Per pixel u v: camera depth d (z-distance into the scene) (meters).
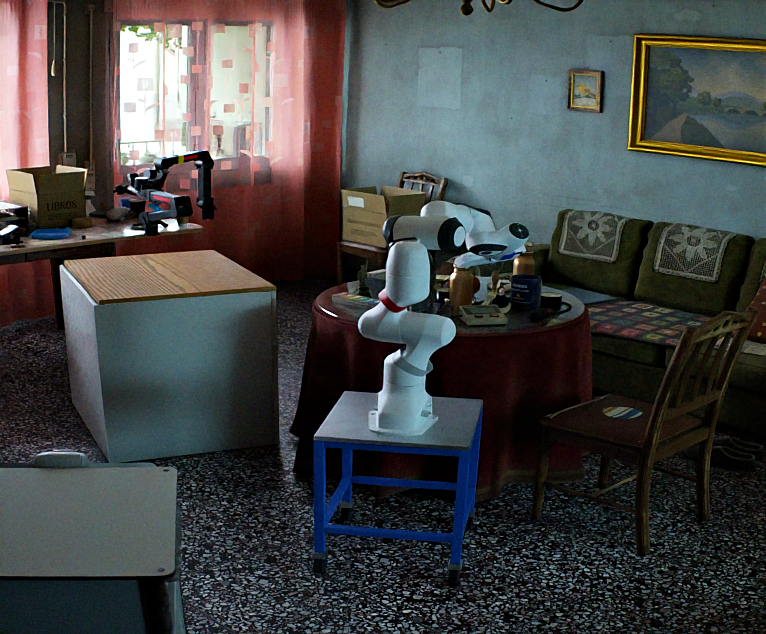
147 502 1.781
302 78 6.289
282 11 6.093
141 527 1.681
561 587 2.918
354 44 6.450
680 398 3.018
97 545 1.607
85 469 1.914
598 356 4.509
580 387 3.770
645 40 4.896
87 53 5.572
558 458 3.564
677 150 4.935
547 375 3.439
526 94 5.564
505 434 3.458
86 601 1.537
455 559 2.910
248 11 5.877
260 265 6.624
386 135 6.439
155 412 3.773
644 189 5.168
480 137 5.885
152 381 3.727
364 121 6.554
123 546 1.609
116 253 5.890
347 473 3.292
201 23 5.720
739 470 3.781
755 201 4.719
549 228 5.683
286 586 2.910
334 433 2.856
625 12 4.959
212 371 3.806
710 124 4.778
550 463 3.567
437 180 6.118
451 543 3.206
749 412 4.001
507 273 5.106
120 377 3.673
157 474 1.905
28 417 4.224
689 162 4.933
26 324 5.673
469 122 5.917
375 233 5.995
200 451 3.900
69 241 4.774
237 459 3.859
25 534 1.630
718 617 2.714
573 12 5.189
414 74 6.137
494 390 3.349
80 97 5.639
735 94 4.634
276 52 6.170
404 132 6.319
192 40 5.989
